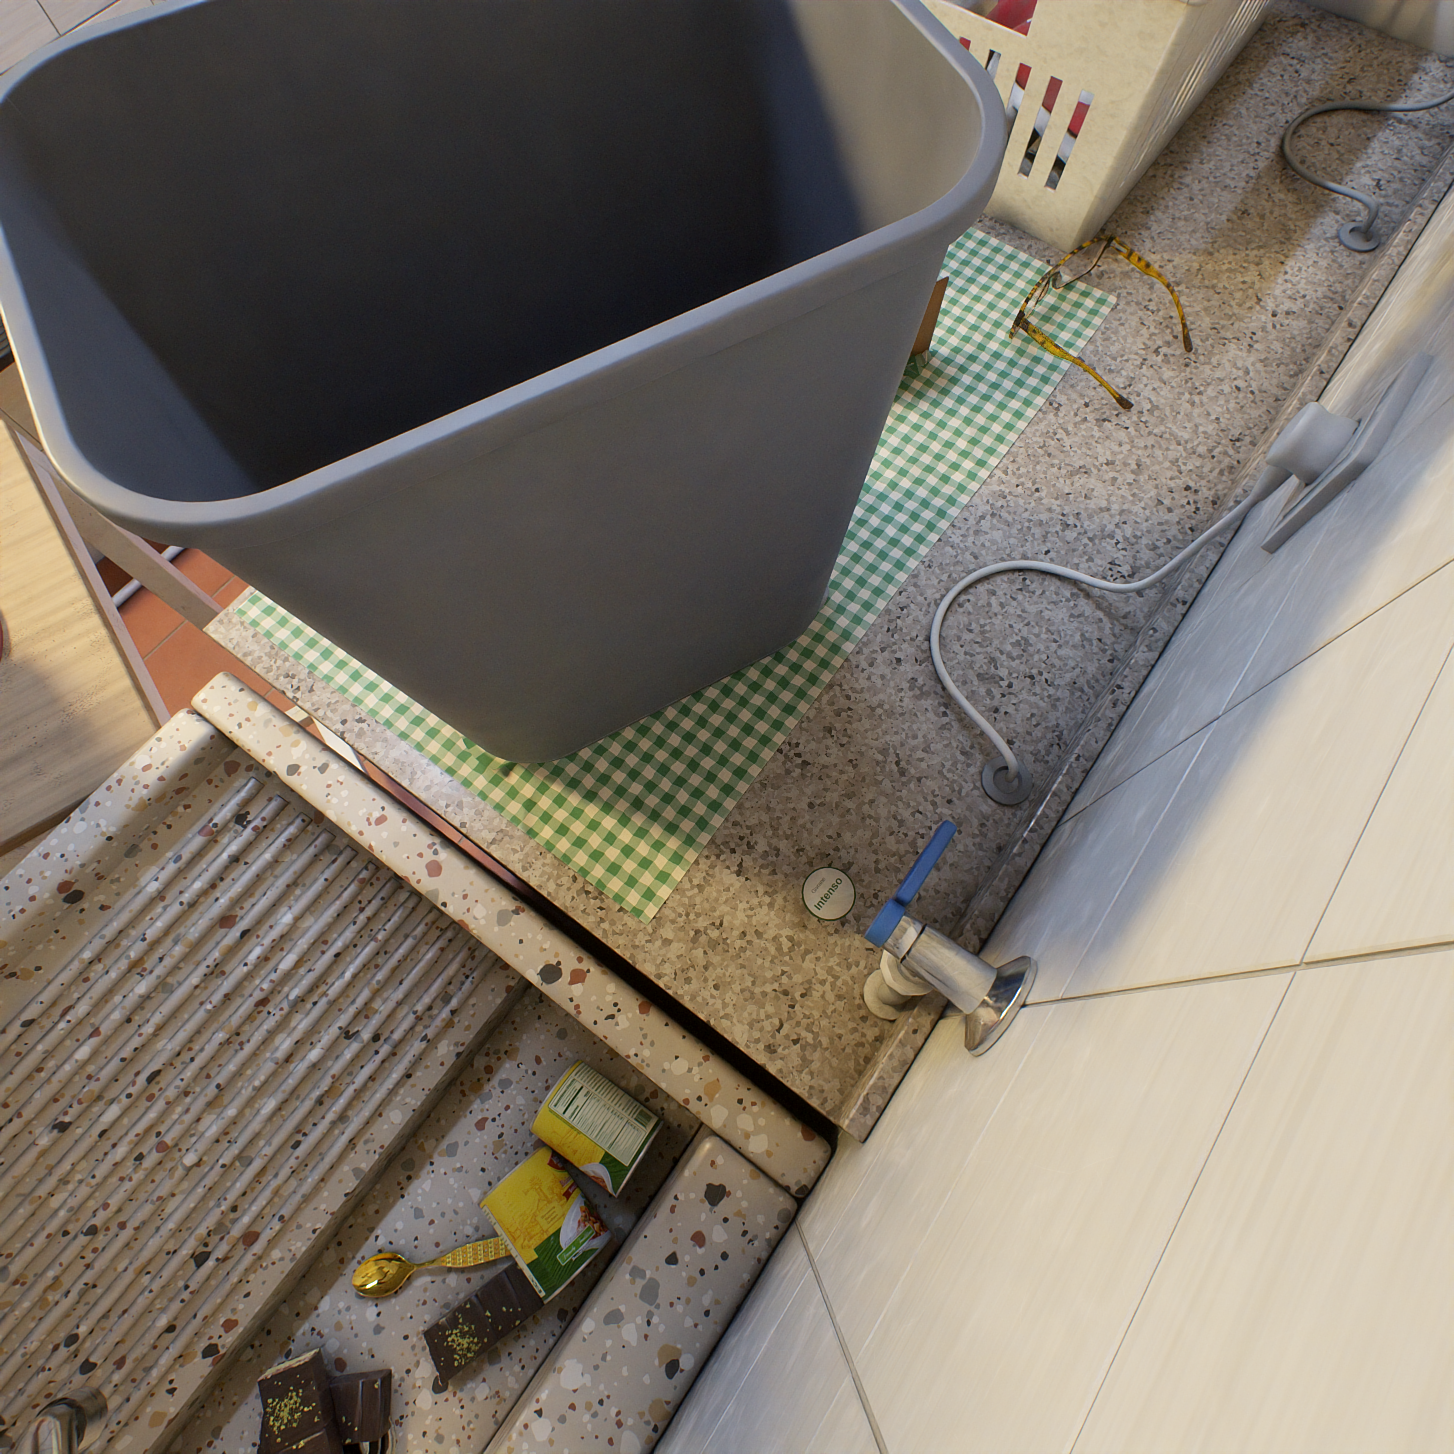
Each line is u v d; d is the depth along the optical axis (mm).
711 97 461
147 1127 679
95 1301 674
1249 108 889
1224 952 231
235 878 703
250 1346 773
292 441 503
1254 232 826
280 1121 731
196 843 682
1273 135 874
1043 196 788
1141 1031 247
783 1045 563
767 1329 434
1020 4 817
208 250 418
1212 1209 167
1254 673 369
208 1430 751
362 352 501
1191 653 517
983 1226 264
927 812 619
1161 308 792
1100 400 754
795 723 644
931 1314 259
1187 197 843
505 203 470
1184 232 827
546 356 564
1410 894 172
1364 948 175
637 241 527
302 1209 744
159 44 351
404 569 330
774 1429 328
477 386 558
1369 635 278
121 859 661
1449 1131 128
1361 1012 163
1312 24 936
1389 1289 121
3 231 306
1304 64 913
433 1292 787
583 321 556
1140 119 691
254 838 704
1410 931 165
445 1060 798
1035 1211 238
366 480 267
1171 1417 143
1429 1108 134
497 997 819
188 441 374
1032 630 673
